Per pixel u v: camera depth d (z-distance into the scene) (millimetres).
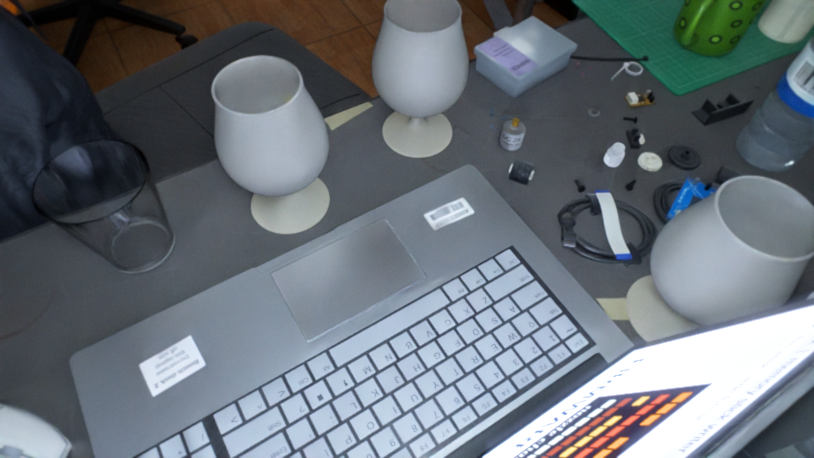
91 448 391
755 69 655
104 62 1756
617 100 617
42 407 407
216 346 420
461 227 490
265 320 433
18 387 415
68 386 416
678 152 567
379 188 535
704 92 628
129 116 1005
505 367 414
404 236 483
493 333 431
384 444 380
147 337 422
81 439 394
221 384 403
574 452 257
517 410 394
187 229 502
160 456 373
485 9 1975
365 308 441
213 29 1869
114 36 1834
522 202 529
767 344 243
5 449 365
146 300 459
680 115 605
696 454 181
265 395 398
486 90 621
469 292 452
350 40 1853
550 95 619
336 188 534
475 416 393
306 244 478
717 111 582
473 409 397
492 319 437
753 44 678
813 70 468
